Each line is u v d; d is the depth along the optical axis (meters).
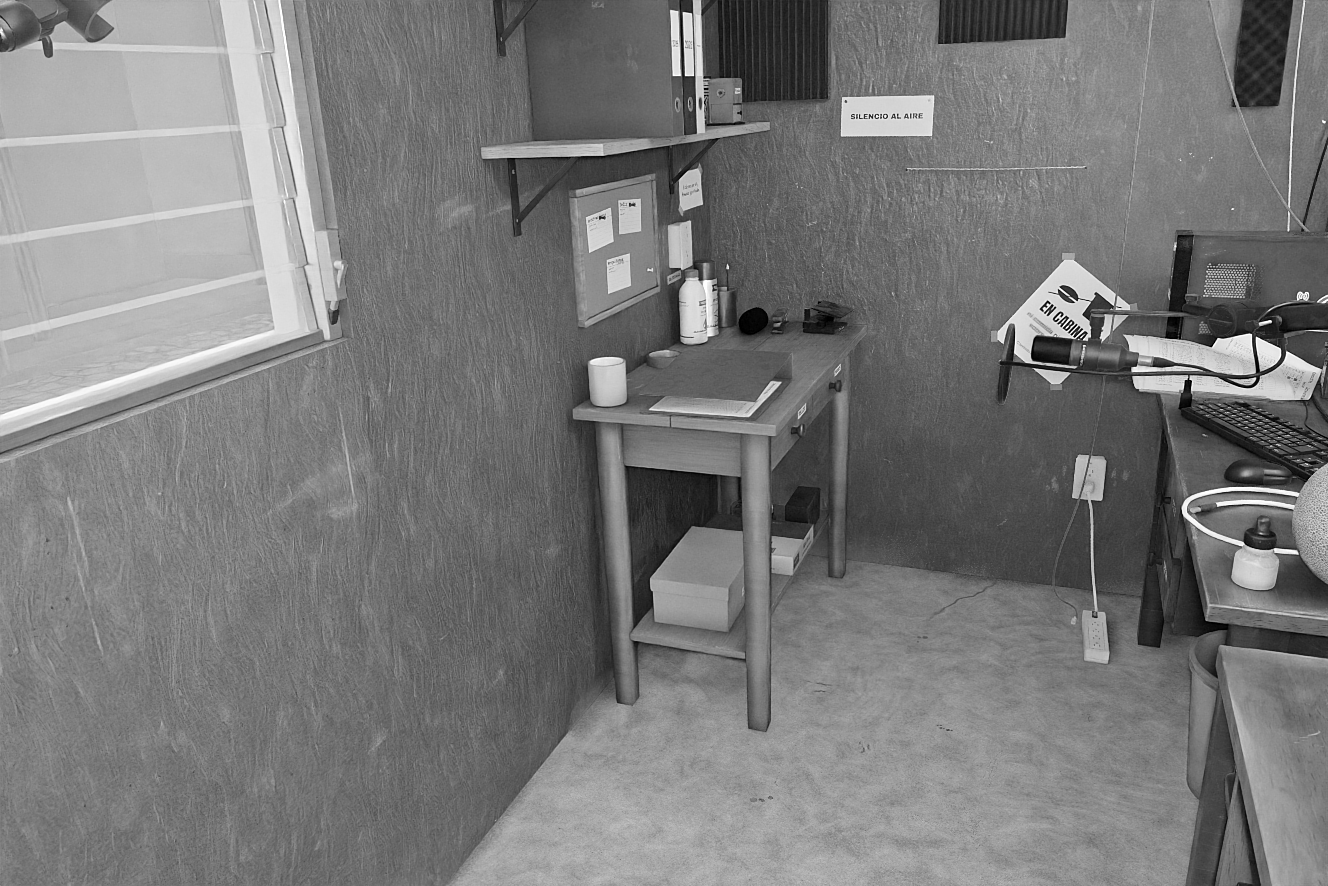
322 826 1.509
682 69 1.828
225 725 1.309
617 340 2.358
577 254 2.105
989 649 2.547
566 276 2.092
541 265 1.990
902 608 2.769
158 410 1.169
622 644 2.325
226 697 1.307
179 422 1.199
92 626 1.110
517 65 1.840
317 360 1.414
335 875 1.547
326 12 1.368
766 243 2.843
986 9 2.420
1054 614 2.700
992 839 1.901
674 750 2.209
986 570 2.915
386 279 1.542
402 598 1.652
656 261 2.492
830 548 2.934
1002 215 2.584
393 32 1.504
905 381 2.823
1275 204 2.347
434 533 1.723
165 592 1.201
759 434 1.982
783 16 2.594
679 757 2.185
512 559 1.983
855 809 2.000
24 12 0.597
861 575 2.969
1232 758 1.320
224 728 1.308
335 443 1.465
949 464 2.853
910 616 2.725
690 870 1.861
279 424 1.356
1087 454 2.700
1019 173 2.536
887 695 2.374
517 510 1.985
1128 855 1.843
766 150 2.758
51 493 1.050
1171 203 2.429
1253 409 1.854
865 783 2.074
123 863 1.174
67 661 1.084
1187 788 2.010
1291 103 2.270
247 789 1.356
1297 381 2.070
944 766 2.115
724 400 2.117
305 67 1.363
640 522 2.587
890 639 2.616
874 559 3.037
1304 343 2.148
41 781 1.065
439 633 1.763
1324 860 0.812
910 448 2.881
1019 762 2.115
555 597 2.172
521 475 1.988
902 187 2.655
